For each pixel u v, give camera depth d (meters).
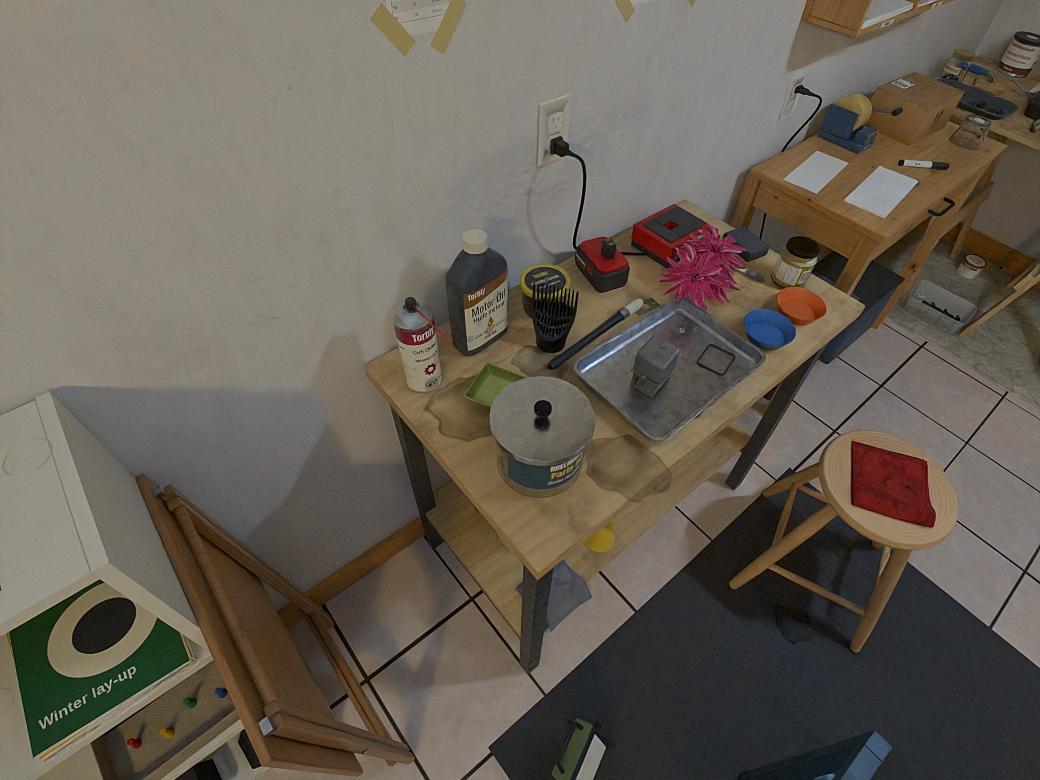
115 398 0.770
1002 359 2.117
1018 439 1.879
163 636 0.773
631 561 1.584
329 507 1.260
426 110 0.811
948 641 1.451
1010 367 2.091
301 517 1.216
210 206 0.698
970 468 1.801
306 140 0.726
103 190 0.611
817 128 1.686
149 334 0.747
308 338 0.929
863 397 1.982
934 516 1.155
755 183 1.523
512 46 0.837
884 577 1.268
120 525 0.657
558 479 0.832
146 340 0.749
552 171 1.060
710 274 1.055
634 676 1.389
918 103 1.539
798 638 1.453
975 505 1.715
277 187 0.739
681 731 1.314
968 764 1.272
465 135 0.882
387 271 0.951
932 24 1.768
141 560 0.656
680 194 1.409
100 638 0.768
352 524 1.366
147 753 0.945
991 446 1.858
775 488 1.641
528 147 0.984
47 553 0.559
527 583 0.957
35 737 0.688
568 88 0.958
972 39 2.094
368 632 1.446
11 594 0.532
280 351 0.908
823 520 1.268
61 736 0.691
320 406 1.045
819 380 2.029
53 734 0.692
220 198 0.700
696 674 1.395
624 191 1.248
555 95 0.950
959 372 2.070
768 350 1.079
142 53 0.559
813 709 1.347
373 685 1.366
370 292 0.955
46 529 0.576
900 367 2.080
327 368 0.998
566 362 1.048
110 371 0.742
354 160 0.787
